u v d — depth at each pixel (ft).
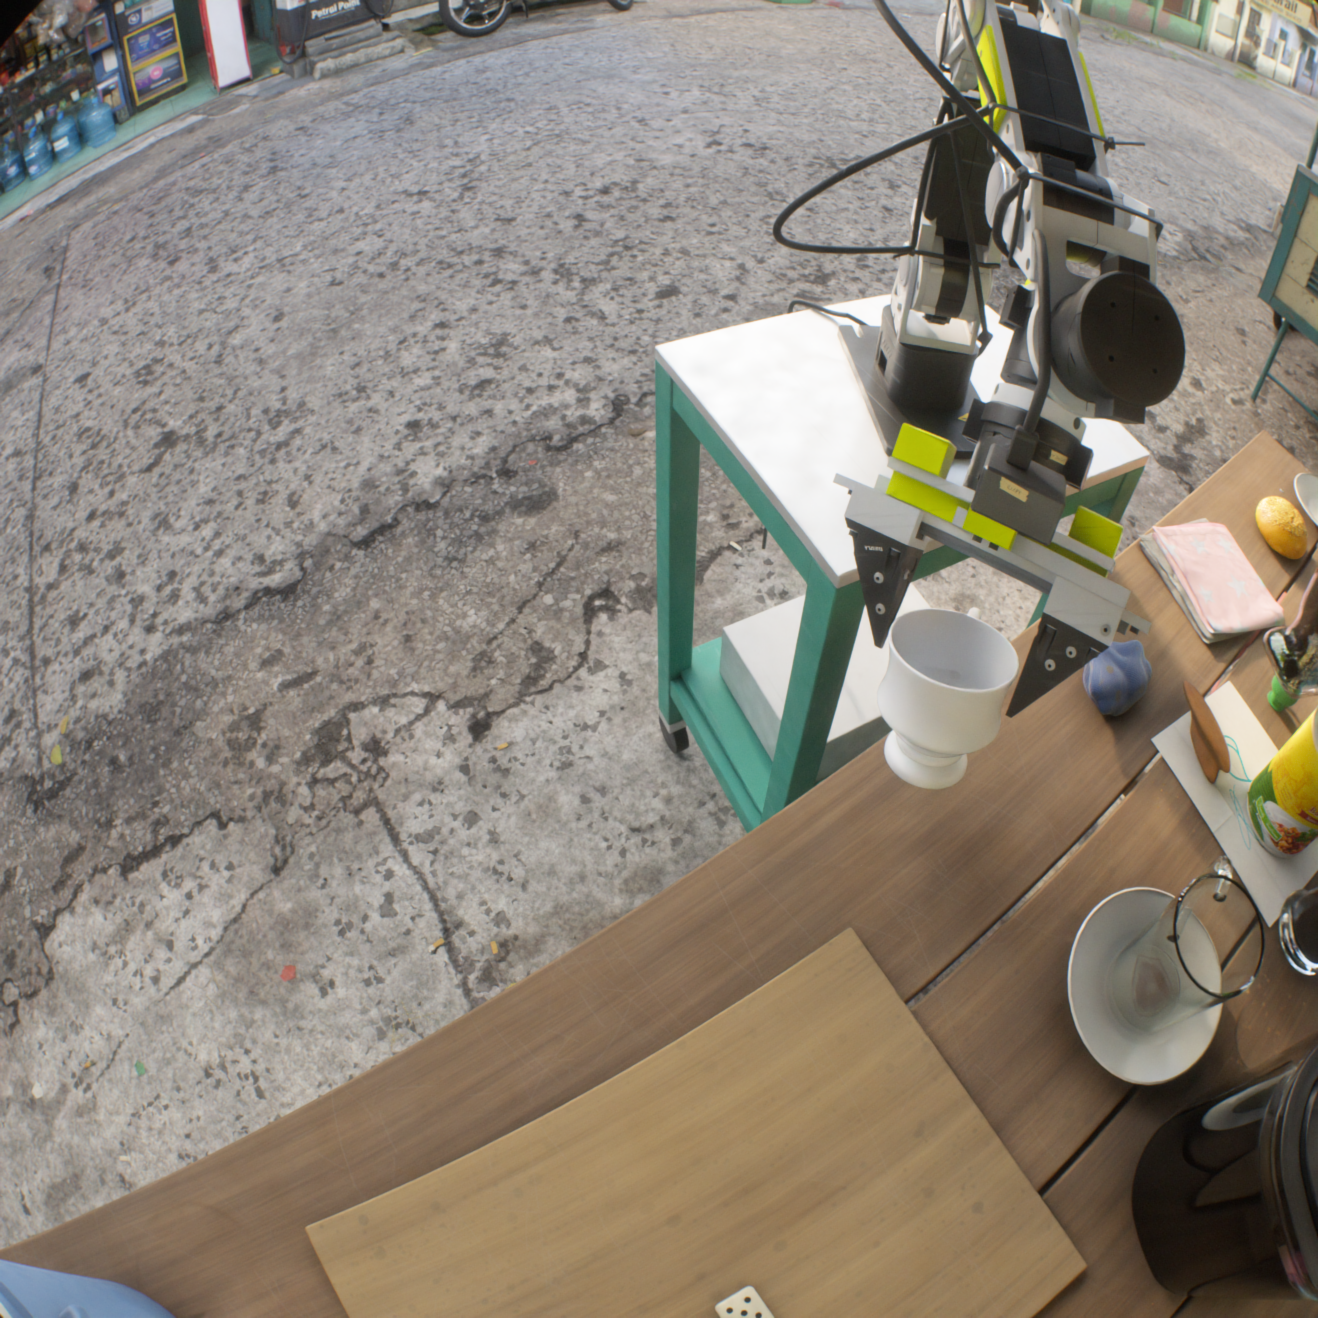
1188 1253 1.004
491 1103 1.390
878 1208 1.254
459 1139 1.346
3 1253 0.988
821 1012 1.474
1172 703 1.907
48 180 14.235
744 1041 1.444
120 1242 1.103
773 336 2.764
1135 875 1.644
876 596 1.550
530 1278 1.176
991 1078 1.413
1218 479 2.453
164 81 17.015
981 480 1.153
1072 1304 1.120
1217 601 2.079
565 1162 1.307
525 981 1.530
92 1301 0.817
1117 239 1.106
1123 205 1.063
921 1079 1.393
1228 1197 0.911
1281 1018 1.410
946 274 2.082
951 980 1.532
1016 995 1.507
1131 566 2.177
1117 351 1.017
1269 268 5.968
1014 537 1.341
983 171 1.811
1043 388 1.090
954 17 1.475
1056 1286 1.126
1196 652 2.004
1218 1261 0.912
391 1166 1.303
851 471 2.363
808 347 2.731
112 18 13.781
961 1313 1.119
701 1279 1.186
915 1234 1.220
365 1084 1.391
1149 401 1.030
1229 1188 0.913
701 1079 1.403
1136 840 1.693
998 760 1.815
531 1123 1.347
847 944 1.550
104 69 15.027
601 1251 1.213
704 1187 1.287
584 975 1.541
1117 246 1.109
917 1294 1.151
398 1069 1.414
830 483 2.330
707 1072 1.410
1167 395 1.025
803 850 1.695
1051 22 1.300
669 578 3.493
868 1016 1.467
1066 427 1.286
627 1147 1.328
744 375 2.621
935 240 2.065
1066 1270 1.143
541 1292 1.162
